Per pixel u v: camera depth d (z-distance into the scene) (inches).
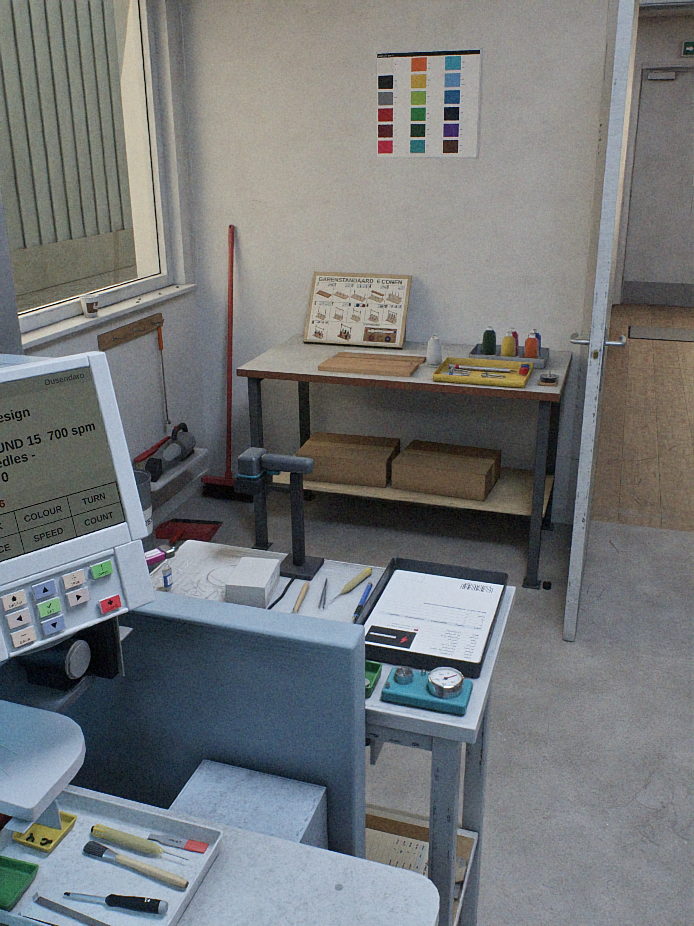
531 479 144.91
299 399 156.94
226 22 141.46
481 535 148.09
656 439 193.43
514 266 140.26
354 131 140.98
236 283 156.93
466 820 69.55
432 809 53.13
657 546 143.30
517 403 147.92
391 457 144.61
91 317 127.61
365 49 136.05
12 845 42.17
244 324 159.23
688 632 118.43
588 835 84.18
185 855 41.55
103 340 131.76
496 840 83.78
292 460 63.39
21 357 48.06
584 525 110.16
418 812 87.45
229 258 153.82
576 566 112.43
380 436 158.23
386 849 67.72
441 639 56.85
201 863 41.08
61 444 33.21
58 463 33.12
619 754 95.23
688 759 94.25
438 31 131.77
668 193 328.37
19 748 35.60
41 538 32.58
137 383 143.75
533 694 105.79
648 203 331.82
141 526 35.17
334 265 149.89
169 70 143.26
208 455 171.55
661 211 331.31
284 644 46.91
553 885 78.56
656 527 150.22
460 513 156.79
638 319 318.65
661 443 190.90
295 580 65.28
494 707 103.48
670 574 134.13
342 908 38.71
